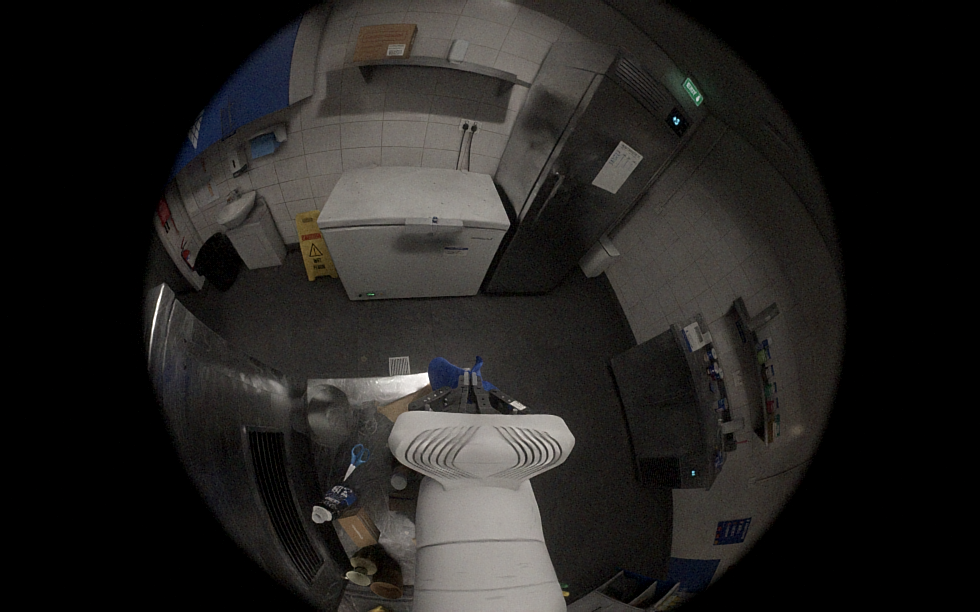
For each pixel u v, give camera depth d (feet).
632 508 4.055
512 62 2.308
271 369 1.093
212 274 2.343
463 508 0.232
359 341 4.537
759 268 2.662
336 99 2.016
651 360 4.744
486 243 4.236
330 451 1.337
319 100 1.821
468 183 4.188
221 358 0.513
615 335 7.385
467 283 5.412
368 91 2.192
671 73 1.739
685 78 1.536
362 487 1.277
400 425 0.266
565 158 2.644
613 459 4.911
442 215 3.407
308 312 4.314
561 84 2.074
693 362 3.768
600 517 3.797
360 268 3.892
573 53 1.557
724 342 3.881
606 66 1.253
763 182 1.760
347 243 3.217
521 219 3.763
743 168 2.257
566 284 7.786
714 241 4.010
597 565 2.692
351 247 3.332
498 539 0.184
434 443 0.250
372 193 3.199
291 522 0.469
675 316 5.616
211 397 0.335
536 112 2.835
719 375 3.586
